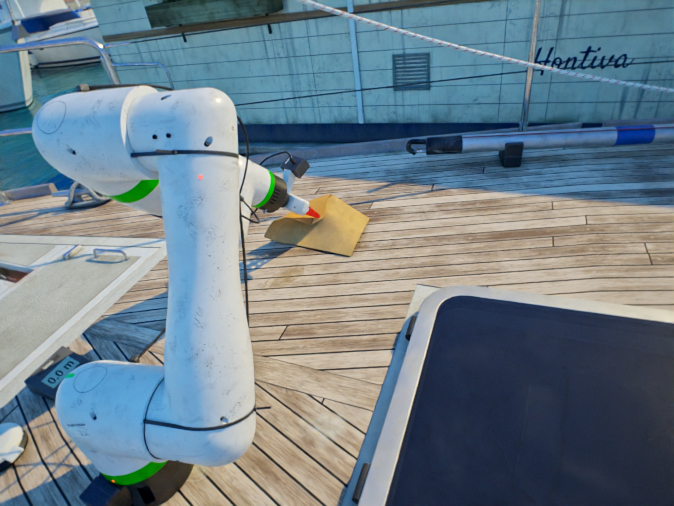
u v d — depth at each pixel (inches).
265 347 38.99
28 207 69.40
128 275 50.79
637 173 56.22
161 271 50.49
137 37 142.55
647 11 92.43
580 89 105.94
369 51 118.99
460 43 109.67
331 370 36.06
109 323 44.05
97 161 22.13
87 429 23.80
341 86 127.87
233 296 22.78
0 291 51.10
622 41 97.20
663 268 41.28
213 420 22.21
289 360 37.45
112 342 41.74
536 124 114.05
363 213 55.83
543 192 55.01
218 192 21.40
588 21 97.35
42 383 36.77
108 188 25.31
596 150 62.81
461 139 61.53
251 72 135.73
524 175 59.15
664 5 90.79
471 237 48.93
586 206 51.35
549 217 50.37
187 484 29.52
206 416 22.10
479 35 107.06
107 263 53.27
